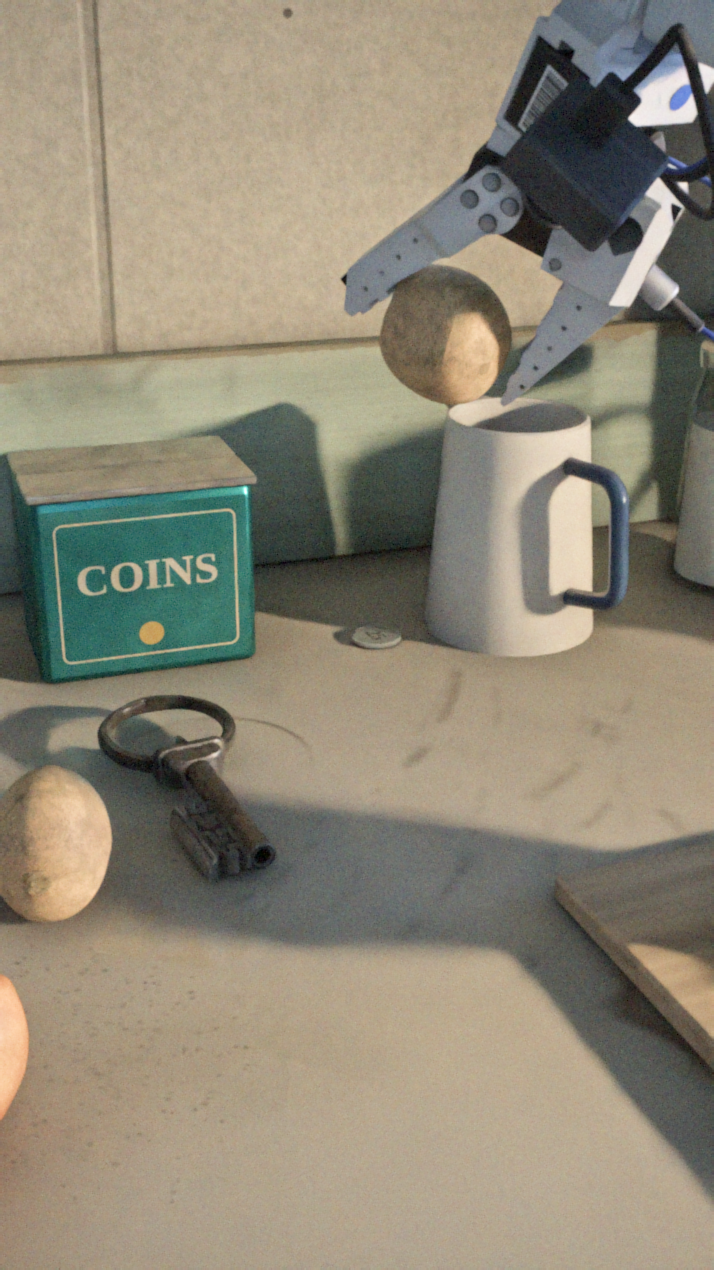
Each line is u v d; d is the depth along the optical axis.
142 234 0.727
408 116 0.748
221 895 0.503
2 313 0.719
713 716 0.632
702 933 0.465
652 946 0.459
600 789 0.572
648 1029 0.437
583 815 0.554
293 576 0.786
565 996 0.452
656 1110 0.405
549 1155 0.389
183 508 0.644
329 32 0.720
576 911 0.485
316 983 0.457
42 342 0.731
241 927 0.485
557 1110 0.405
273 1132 0.396
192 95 0.710
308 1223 0.367
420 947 0.475
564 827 0.546
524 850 0.530
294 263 0.758
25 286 0.718
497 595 0.681
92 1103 0.407
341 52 0.725
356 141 0.744
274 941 0.478
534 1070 0.420
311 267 0.761
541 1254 0.358
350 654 0.691
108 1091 0.411
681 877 0.495
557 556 0.679
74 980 0.458
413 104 0.747
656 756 0.598
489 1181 0.380
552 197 0.398
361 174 0.752
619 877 0.495
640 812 0.556
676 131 0.799
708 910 0.477
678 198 0.446
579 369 0.817
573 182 0.391
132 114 0.704
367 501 0.805
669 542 0.839
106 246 0.724
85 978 0.459
